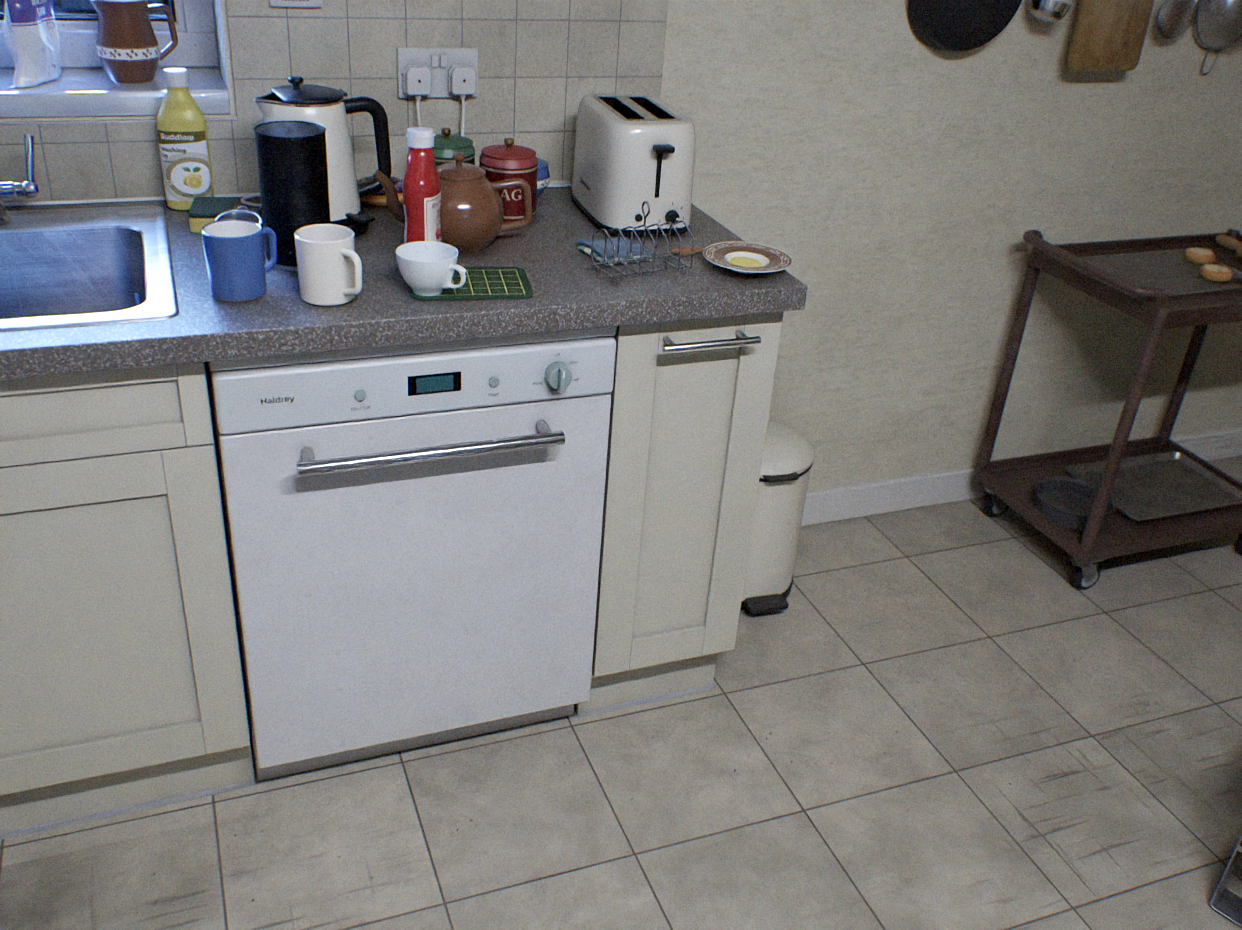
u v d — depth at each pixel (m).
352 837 1.937
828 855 1.972
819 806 2.070
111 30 1.890
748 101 2.300
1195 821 2.099
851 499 2.920
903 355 2.771
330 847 1.916
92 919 1.764
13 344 1.432
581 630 2.024
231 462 1.629
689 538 2.039
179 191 1.912
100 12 1.886
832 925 1.845
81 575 1.651
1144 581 2.789
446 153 1.955
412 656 1.916
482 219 1.793
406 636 1.891
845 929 1.840
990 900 1.910
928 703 2.339
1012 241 2.722
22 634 1.662
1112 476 2.529
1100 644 2.553
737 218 2.421
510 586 1.919
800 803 2.073
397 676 1.925
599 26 2.108
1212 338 3.145
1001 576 2.767
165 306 1.562
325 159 1.682
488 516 1.834
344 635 1.845
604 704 2.244
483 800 2.029
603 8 2.095
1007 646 2.524
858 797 2.096
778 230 2.472
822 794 2.097
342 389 1.630
